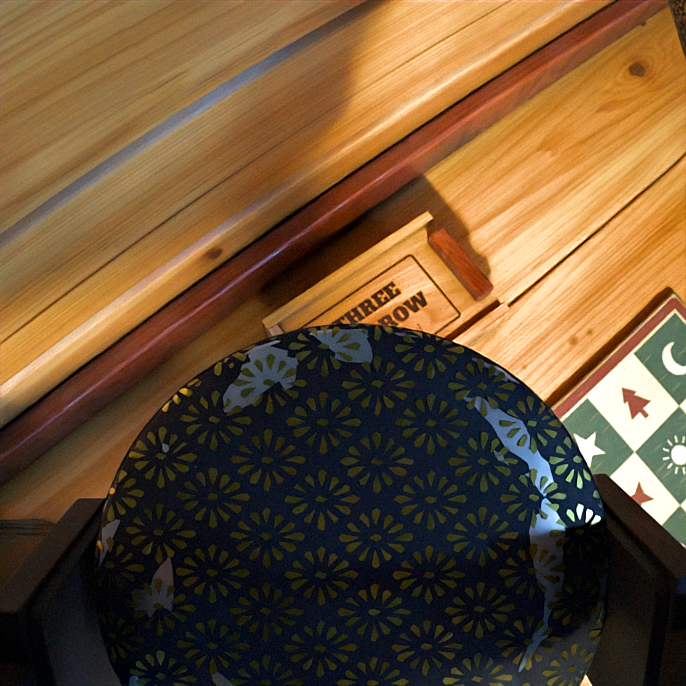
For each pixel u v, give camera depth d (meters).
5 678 0.072
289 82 0.349
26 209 0.284
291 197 0.470
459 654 0.090
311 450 0.092
